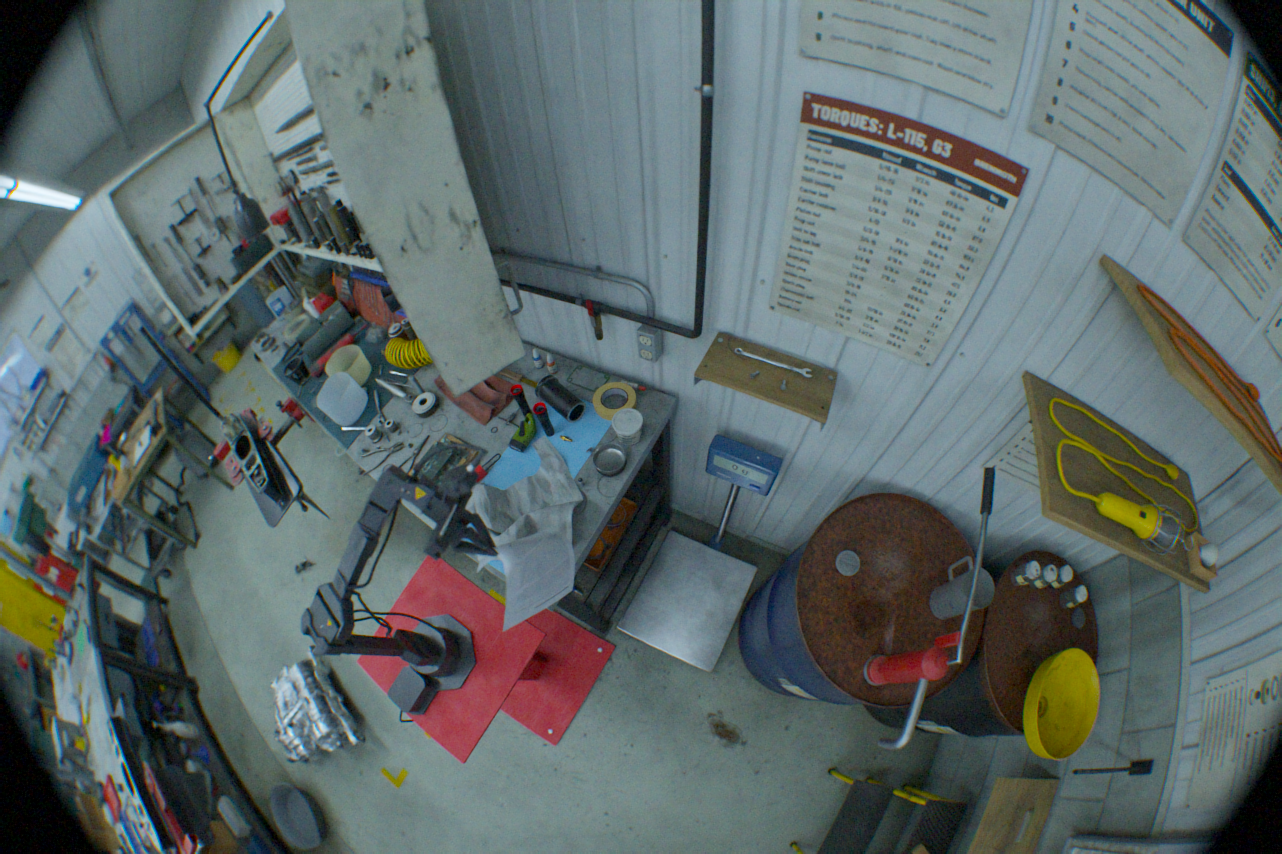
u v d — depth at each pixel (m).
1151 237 0.240
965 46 0.264
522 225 0.965
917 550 0.886
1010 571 0.798
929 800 0.661
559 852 0.926
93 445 1.167
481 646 0.831
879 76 0.378
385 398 1.242
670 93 0.550
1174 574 0.252
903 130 0.417
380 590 1.642
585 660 1.478
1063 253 0.385
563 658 1.482
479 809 1.025
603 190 0.779
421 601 0.894
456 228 0.510
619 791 1.125
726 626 1.493
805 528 1.478
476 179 0.896
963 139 0.372
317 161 1.043
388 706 1.277
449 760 1.158
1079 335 0.443
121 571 1.267
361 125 0.316
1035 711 0.455
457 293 0.581
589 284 1.031
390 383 1.235
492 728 1.278
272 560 1.673
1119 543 0.327
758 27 0.399
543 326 1.284
